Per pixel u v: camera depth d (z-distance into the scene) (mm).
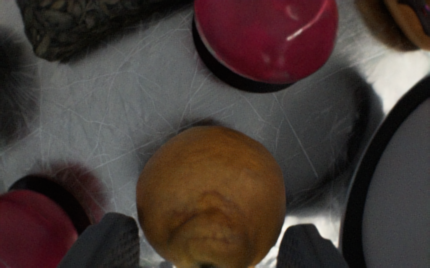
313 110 152
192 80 144
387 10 141
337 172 162
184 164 97
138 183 113
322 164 160
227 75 141
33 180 144
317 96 151
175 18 137
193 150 101
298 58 92
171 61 141
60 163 148
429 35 116
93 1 110
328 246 81
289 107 151
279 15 82
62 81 138
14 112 139
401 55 149
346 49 146
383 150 140
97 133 146
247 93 148
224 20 88
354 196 147
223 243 78
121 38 137
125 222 96
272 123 152
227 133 111
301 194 162
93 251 75
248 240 82
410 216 99
